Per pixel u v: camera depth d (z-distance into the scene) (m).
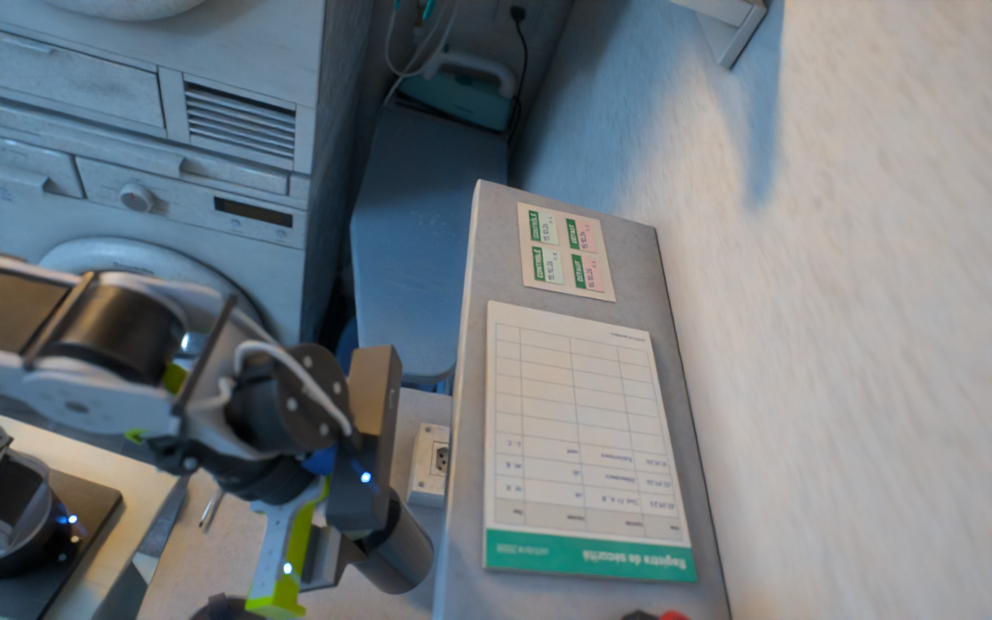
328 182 1.196
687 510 0.421
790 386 0.378
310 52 0.789
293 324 1.267
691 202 0.561
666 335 0.527
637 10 0.836
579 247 0.561
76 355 0.289
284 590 0.362
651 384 0.477
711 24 0.564
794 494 0.355
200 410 0.301
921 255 0.305
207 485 0.719
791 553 0.347
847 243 0.357
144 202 0.973
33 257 1.121
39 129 0.889
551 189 1.095
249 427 0.313
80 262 1.061
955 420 0.269
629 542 0.385
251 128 0.888
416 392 0.893
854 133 0.371
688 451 0.454
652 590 0.376
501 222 0.551
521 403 0.426
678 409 0.477
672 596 0.378
